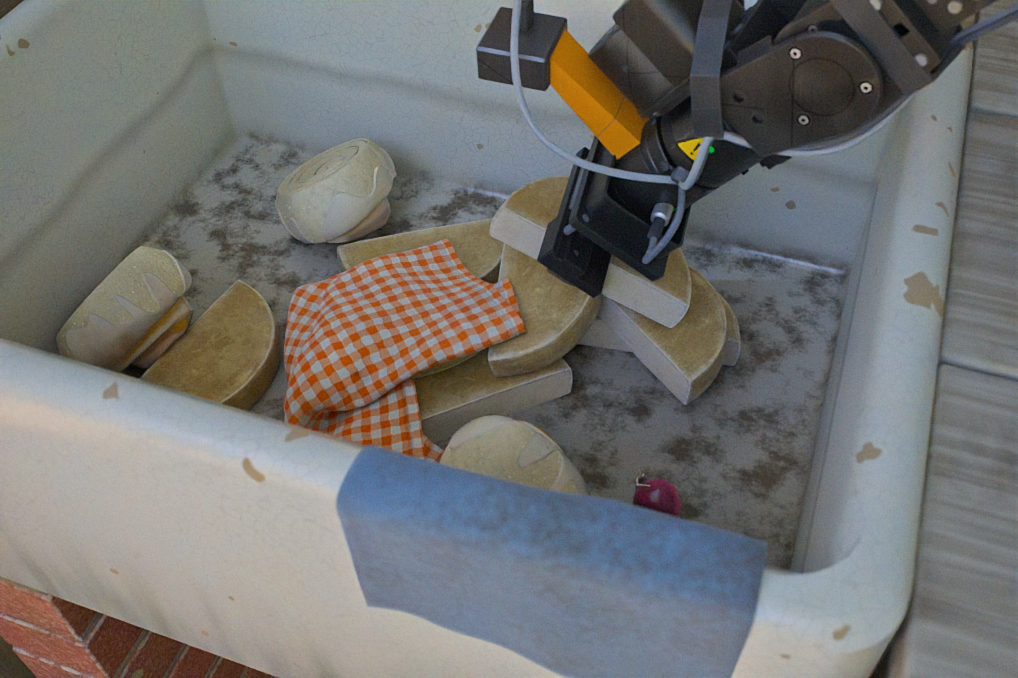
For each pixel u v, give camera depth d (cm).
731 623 38.5
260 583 52.2
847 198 74.8
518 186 85.2
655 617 40.2
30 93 67.8
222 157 91.0
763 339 75.6
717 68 51.5
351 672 57.1
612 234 62.0
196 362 71.8
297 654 58.1
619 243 62.1
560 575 40.0
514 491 41.3
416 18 76.5
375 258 74.4
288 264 82.0
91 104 73.6
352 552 44.6
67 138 72.1
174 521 50.3
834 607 38.2
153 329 69.9
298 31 81.4
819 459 61.1
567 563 39.6
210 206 86.9
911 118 58.8
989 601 40.9
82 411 45.8
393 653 52.8
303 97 86.4
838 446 50.7
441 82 80.1
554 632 43.1
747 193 77.6
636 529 40.1
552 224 63.3
